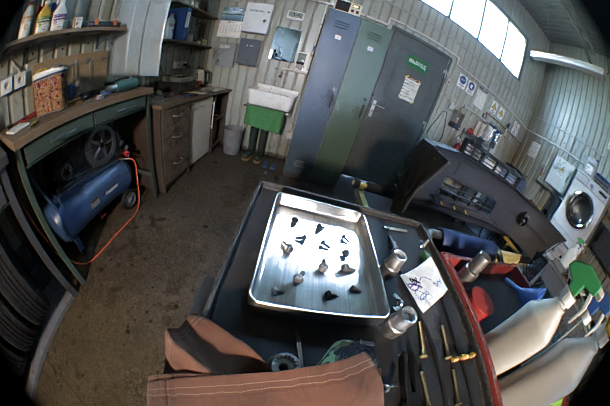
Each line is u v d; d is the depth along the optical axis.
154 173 1.335
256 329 0.181
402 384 0.142
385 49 1.426
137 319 0.661
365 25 1.322
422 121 2.191
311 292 0.234
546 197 1.504
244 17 1.554
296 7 1.578
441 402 0.119
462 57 1.634
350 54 1.505
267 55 1.905
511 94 1.699
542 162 1.609
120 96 0.690
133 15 0.751
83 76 0.617
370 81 1.610
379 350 0.185
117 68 0.904
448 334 0.209
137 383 0.413
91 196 0.777
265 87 2.102
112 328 0.550
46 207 0.483
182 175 1.728
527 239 0.891
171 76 1.437
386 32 1.333
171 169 1.435
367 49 1.447
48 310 0.334
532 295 0.249
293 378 0.111
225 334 0.144
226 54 1.835
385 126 2.284
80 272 0.651
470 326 0.209
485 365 0.151
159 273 0.920
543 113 1.503
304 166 2.133
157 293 0.823
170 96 1.305
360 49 1.455
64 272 0.575
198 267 1.052
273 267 0.252
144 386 0.419
